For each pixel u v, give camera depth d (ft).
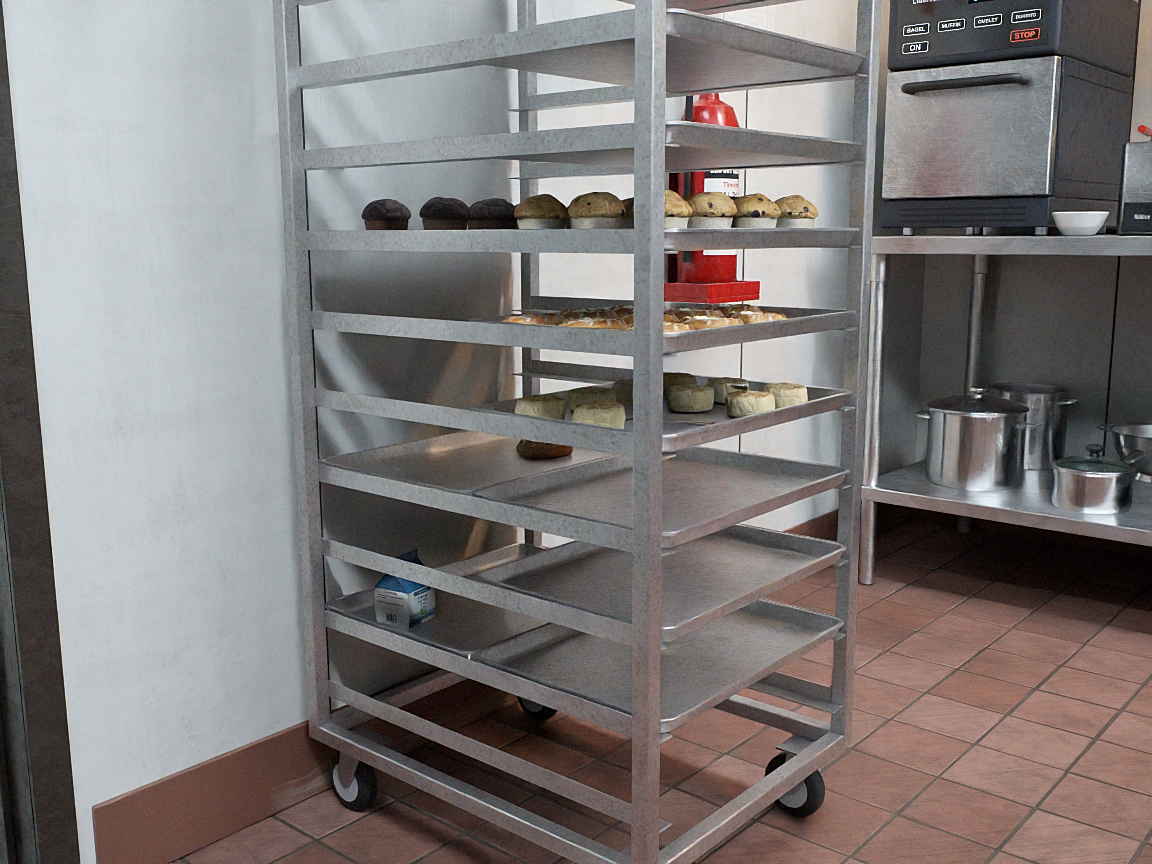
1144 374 9.923
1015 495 8.889
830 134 9.368
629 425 4.751
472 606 5.865
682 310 5.111
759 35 4.284
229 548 5.390
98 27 4.635
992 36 8.210
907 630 8.330
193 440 5.179
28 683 4.687
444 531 6.469
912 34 8.589
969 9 8.290
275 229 5.388
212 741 5.437
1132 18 9.155
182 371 5.098
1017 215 8.304
